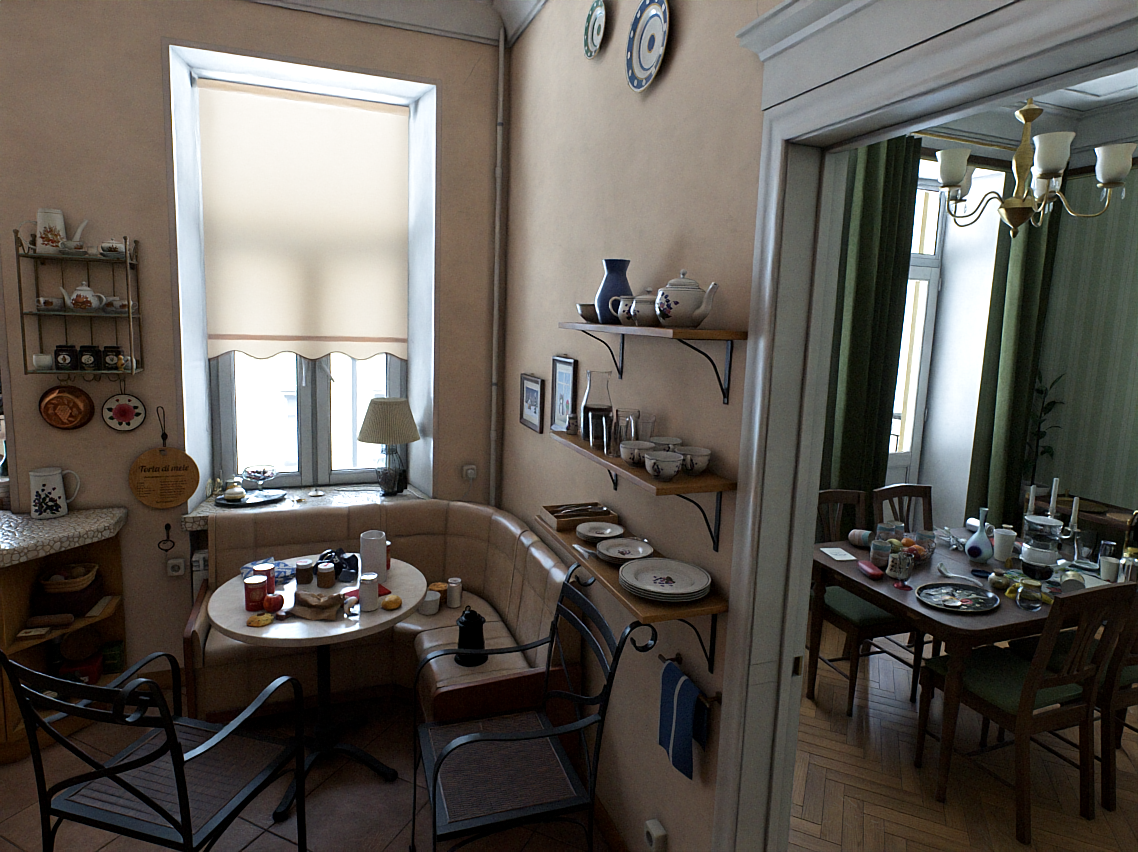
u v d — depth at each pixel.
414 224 3.551
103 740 2.772
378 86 3.261
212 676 2.692
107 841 2.258
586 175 2.437
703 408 1.730
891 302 4.120
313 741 2.668
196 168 3.179
